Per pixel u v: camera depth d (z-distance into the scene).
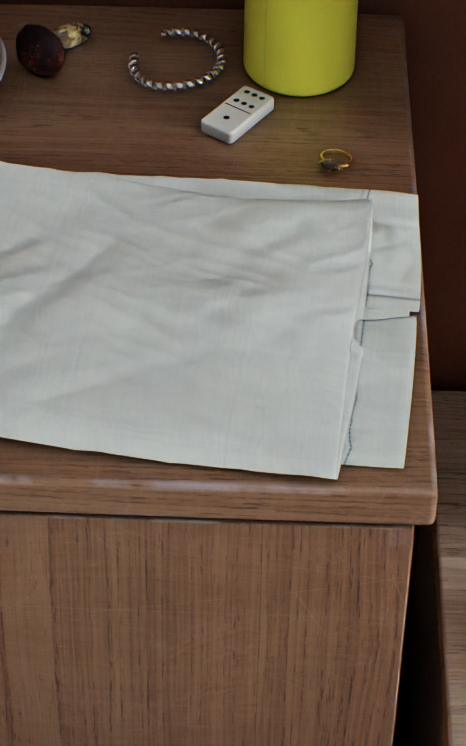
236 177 1.199
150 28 1.320
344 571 1.046
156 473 1.015
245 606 1.064
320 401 1.043
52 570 1.052
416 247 1.146
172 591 1.059
